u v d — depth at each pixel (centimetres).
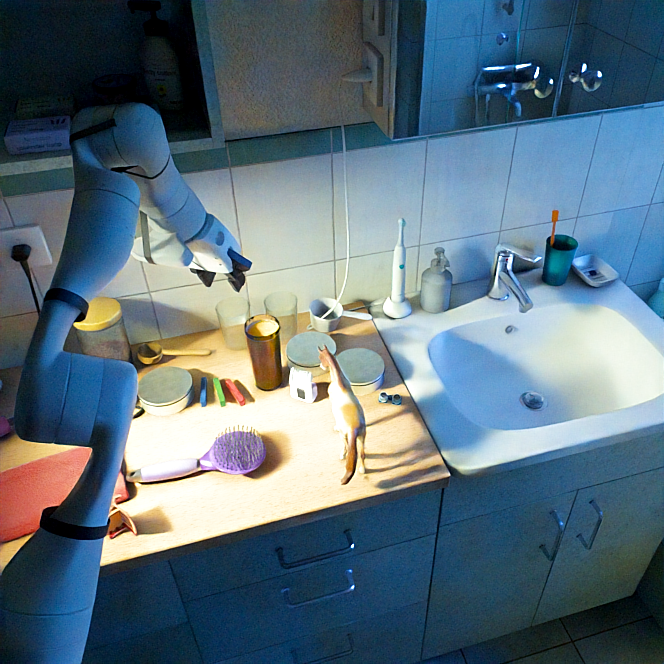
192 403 128.2
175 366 131.5
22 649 60.2
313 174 129.3
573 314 153.0
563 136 140.6
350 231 140.1
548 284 156.4
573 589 165.4
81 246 68.0
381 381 130.4
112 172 71.8
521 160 141.3
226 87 115.2
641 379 143.2
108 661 124.7
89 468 65.1
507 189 145.0
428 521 126.2
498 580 150.4
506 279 145.2
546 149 141.4
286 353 134.6
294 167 127.3
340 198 134.4
